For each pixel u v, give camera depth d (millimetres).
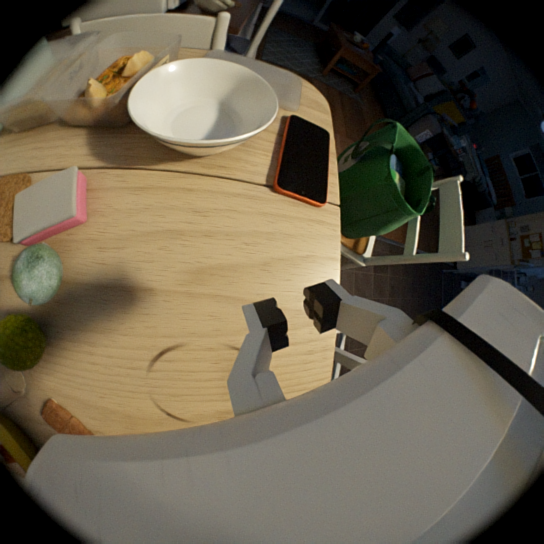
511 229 1280
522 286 1354
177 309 162
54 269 94
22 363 62
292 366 201
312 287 81
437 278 1723
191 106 158
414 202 410
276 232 201
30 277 71
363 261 645
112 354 133
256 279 191
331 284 81
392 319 57
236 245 185
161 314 156
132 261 147
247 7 217
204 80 141
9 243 82
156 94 120
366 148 329
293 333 203
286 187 198
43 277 82
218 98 165
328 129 244
